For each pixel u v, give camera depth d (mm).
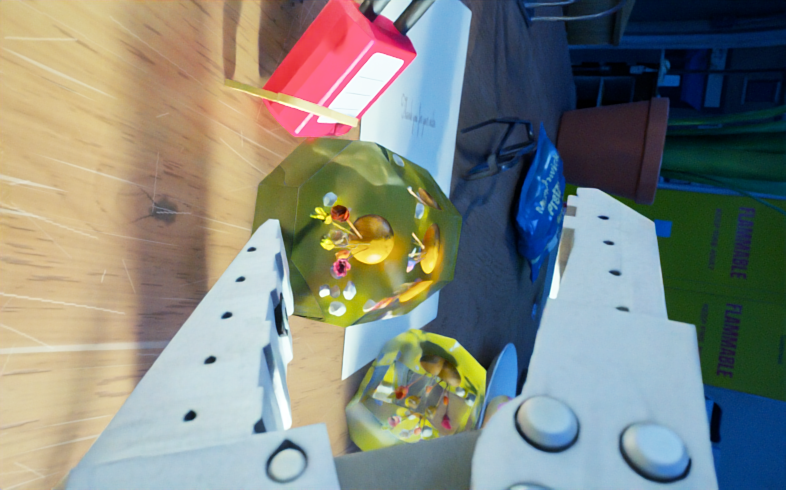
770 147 720
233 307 85
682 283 2448
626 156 762
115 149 129
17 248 111
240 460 54
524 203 575
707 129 781
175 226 150
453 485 55
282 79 165
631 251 92
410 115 288
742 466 2640
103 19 121
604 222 101
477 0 369
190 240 156
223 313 84
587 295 81
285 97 131
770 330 2291
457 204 396
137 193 137
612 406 53
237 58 163
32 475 122
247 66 168
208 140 157
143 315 144
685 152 757
